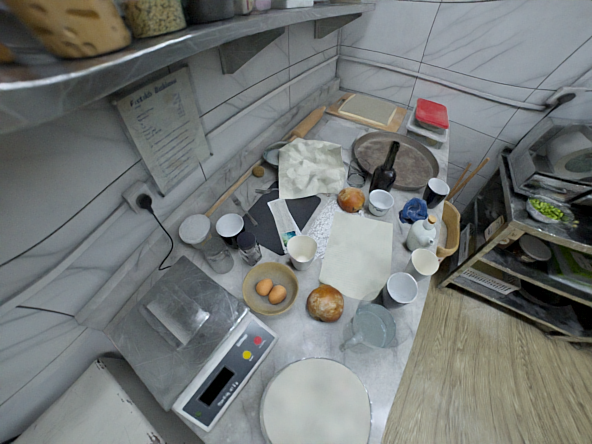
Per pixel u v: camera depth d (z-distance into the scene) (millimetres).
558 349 1194
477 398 1053
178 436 471
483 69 966
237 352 481
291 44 891
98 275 529
